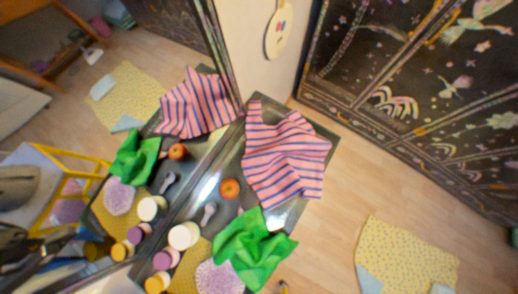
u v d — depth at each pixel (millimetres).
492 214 996
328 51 806
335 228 1145
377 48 643
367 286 994
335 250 1100
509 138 548
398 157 1278
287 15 502
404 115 856
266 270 460
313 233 1136
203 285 442
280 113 631
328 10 620
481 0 336
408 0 426
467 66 464
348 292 1009
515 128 509
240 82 537
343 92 1001
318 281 1037
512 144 558
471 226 1120
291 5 527
